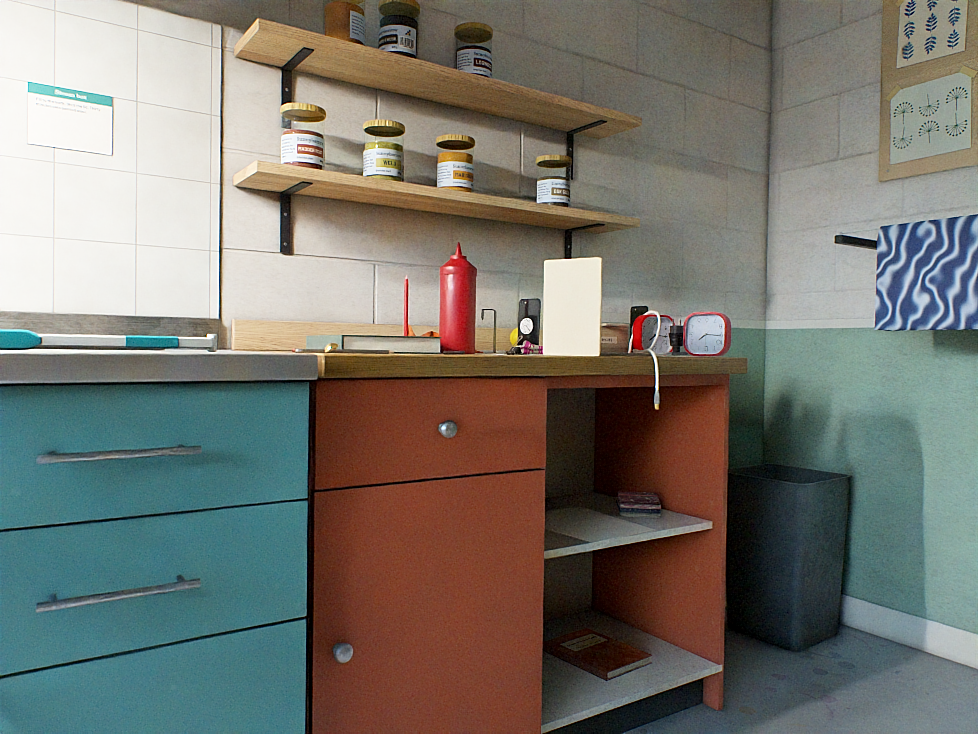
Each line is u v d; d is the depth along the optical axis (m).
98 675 1.036
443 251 2.004
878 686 2.055
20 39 1.455
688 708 1.912
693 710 1.902
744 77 2.682
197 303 1.649
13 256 1.457
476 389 1.446
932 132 2.280
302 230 1.786
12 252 1.456
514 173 2.128
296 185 1.658
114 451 1.004
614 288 2.353
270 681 1.172
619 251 2.362
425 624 1.395
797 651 2.283
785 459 2.712
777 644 2.322
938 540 2.276
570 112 2.044
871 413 2.449
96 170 1.533
